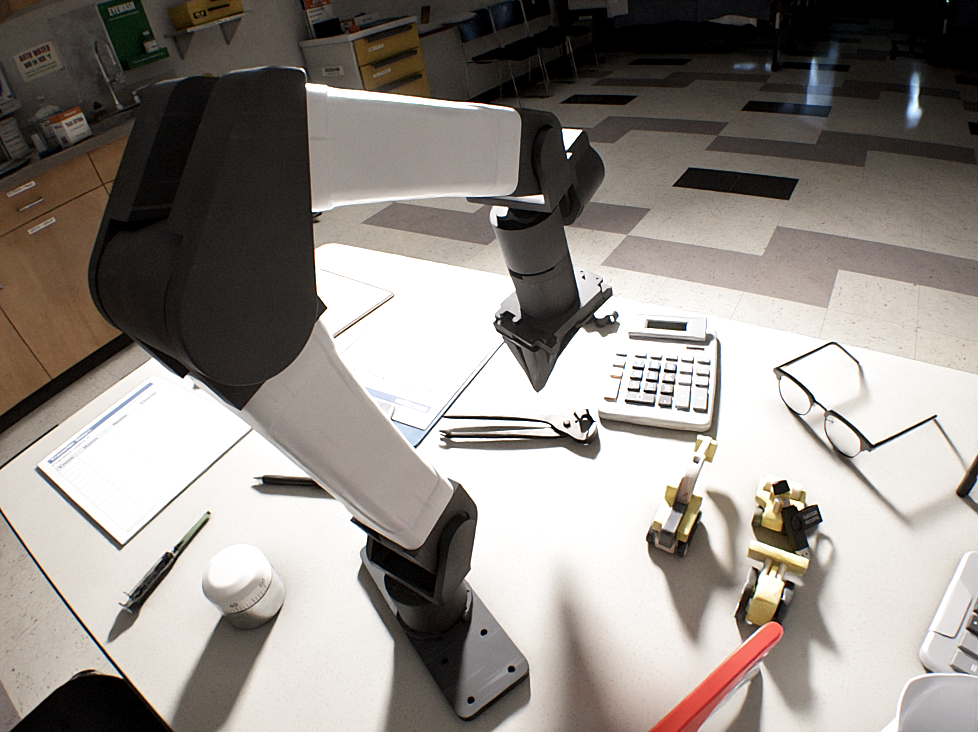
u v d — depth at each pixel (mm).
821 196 2622
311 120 225
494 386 723
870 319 1841
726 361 695
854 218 2409
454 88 4600
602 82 5043
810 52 5192
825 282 2050
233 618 483
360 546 557
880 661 392
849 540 479
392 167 282
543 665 439
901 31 5838
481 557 527
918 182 2623
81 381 2285
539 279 463
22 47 2108
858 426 579
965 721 298
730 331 740
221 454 691
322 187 240
